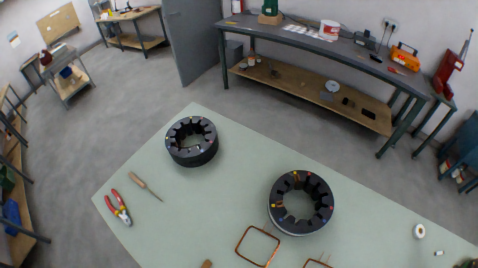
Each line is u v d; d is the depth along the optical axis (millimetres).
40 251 1017
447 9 696
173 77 2686
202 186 624
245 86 2410
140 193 610
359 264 404
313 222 455
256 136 750
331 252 447
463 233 811
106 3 3837
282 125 1944
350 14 1446
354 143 1731
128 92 2553
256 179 630
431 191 1234
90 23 4091
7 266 587
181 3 1776
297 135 1847
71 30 3677
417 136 1693
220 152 710
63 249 1096
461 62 737
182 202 588
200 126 723
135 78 2802
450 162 1204
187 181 638
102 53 3963
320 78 2112
